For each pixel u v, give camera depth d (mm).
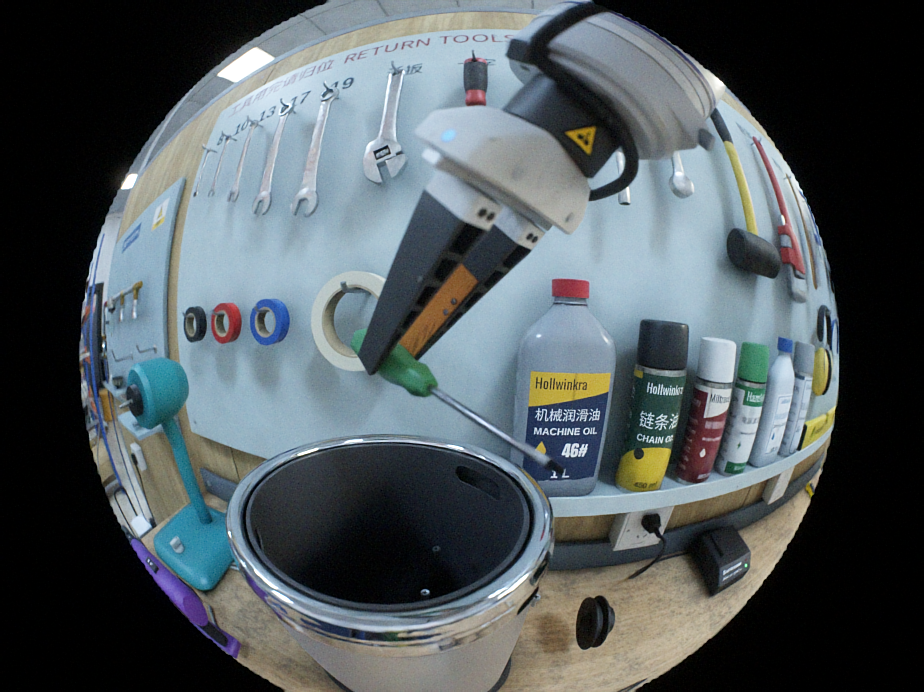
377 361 169
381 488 302
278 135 342
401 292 145
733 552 275
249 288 418
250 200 396
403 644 94
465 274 166
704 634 139
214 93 1401
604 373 301
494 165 92
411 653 95
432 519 306
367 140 360
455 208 115
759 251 247
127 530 97
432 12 306
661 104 66
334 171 373
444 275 141
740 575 219
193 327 420
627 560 413
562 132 95
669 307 345
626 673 155
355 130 359
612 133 95
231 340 396
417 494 305
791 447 264
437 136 92
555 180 115
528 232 146
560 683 182
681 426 365
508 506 233
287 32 940
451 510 295
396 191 368
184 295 445
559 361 301
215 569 285
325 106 327
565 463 316
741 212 296
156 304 469
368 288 341
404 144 356
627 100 72
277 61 357
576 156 102
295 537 229
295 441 446
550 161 103
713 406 287
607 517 422
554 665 223
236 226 406
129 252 482
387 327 157
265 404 445
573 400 305
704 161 293
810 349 236
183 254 433
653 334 294
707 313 336
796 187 208
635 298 351
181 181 417
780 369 270
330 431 433
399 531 313
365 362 177
